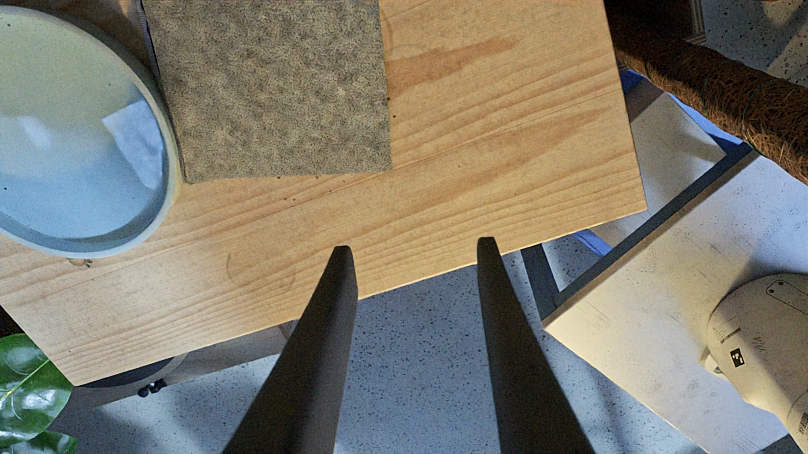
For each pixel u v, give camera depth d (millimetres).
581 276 672
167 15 396
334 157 445
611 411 1708
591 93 419
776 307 588
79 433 1862
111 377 1200
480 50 407
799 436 516
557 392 64
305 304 528
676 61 460
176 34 403
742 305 614
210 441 1852
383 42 407
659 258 613
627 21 603
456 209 472
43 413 774
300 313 534
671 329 660
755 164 554
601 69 410
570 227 476
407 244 491
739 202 575
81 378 589
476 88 421
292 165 450
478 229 480
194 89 421
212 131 437
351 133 435
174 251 504
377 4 387
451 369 1649
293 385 69
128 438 1863
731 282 624
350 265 105
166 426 1825
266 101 425
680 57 459
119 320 547
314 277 512
